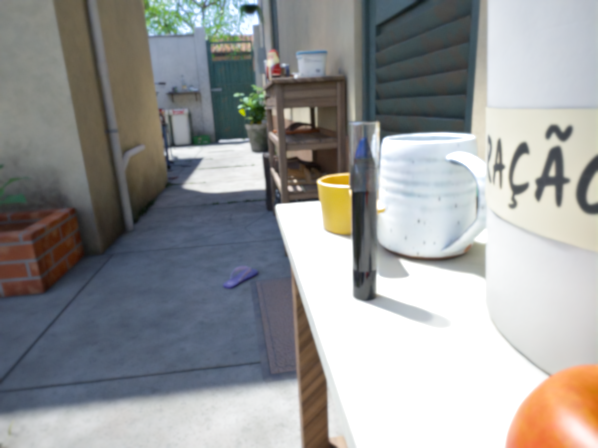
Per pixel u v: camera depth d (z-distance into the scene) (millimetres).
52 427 935
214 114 8351
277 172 2313
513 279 206
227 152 6494
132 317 1418
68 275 1826
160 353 1197
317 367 571
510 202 200
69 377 1111
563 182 166
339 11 1756
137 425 926
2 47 1779
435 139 374
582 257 165
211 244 2134
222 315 1397
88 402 1009
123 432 908
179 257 1971
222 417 936
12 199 1666
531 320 197
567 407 103
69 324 1394
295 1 2987
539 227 181
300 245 391
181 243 2177
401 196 331
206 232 2347
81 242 2034
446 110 1021
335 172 2045
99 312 1467
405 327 241
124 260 1972
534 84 172
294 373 1065
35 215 1919
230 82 8240
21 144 1893
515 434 112
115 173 2399
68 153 1926
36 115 1867
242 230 2346
